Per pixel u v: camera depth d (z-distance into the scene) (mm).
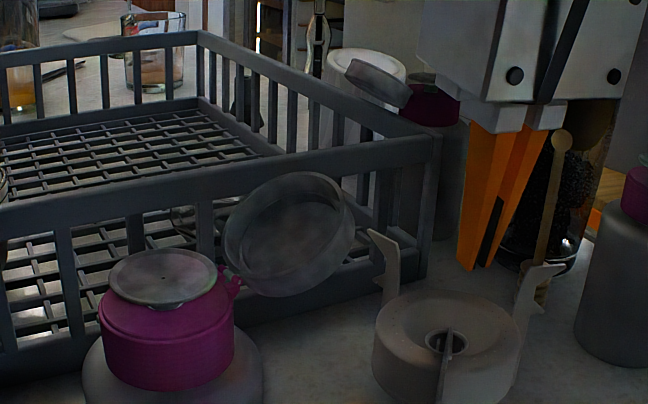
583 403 308
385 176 367
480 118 225
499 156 233
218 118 664
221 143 617
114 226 451
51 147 587
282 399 310
